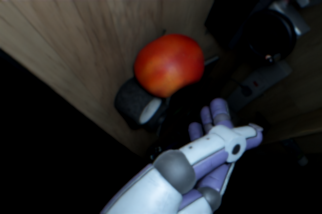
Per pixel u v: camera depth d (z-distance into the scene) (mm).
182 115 453
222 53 247
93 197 1557
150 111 138
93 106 71
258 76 503
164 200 62
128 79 89
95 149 1036
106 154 1345
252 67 515
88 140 835
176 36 70
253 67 513
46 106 276
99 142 1040
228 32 109
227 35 114
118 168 2036
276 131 744
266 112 765
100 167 1362
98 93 66
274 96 630
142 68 74
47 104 275
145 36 61
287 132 645
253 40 105
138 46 64
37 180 422
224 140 81
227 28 104
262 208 3806
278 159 1239
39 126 292
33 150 316
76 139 664
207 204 89
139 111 109
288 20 74
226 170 103
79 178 981
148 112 137
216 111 111
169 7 50
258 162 1501
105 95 76
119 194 53
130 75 87
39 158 380
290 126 661
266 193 2385
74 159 762
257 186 2301
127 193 53
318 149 828
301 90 528
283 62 421
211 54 209
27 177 334
